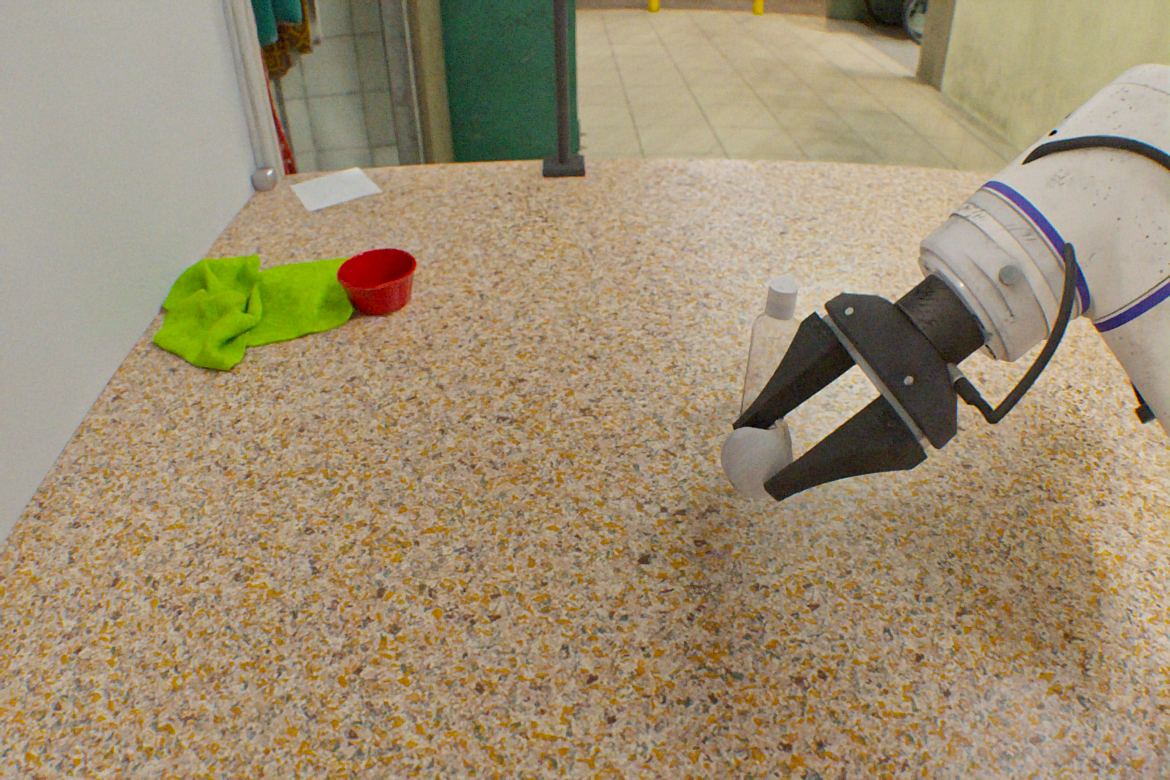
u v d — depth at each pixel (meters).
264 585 0.489
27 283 0.546
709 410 0.627
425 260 0.839
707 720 0.413
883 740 0.395
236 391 0.658
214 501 0.551
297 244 0.885
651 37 5.457
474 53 2.574
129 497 0.553
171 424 0.623
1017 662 0.427
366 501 0.551
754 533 0.522
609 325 0.728
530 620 0.470
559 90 0.958
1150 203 0.339
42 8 0.532
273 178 1.030
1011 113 3.699
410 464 0.582
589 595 0.484
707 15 6.265
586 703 0.423
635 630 0.463
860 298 0.460
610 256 0.837
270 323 0.739
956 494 0.544
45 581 0.483
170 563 0.502
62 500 0.549
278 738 0.401
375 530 0.529
